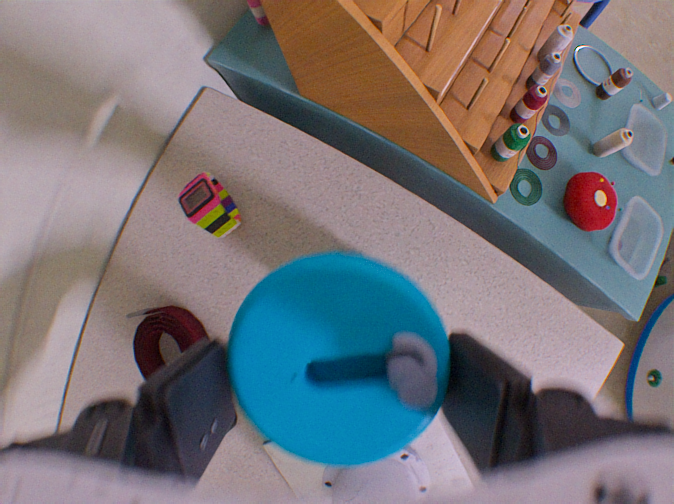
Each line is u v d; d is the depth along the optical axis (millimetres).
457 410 77
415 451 283
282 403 83
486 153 246
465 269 294
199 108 328
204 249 321
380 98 209
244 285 315
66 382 352
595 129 254
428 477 271
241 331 85
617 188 250
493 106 208
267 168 316
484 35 210
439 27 174
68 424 341
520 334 286
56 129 194
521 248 321
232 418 88
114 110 244
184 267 323
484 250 293
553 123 259
